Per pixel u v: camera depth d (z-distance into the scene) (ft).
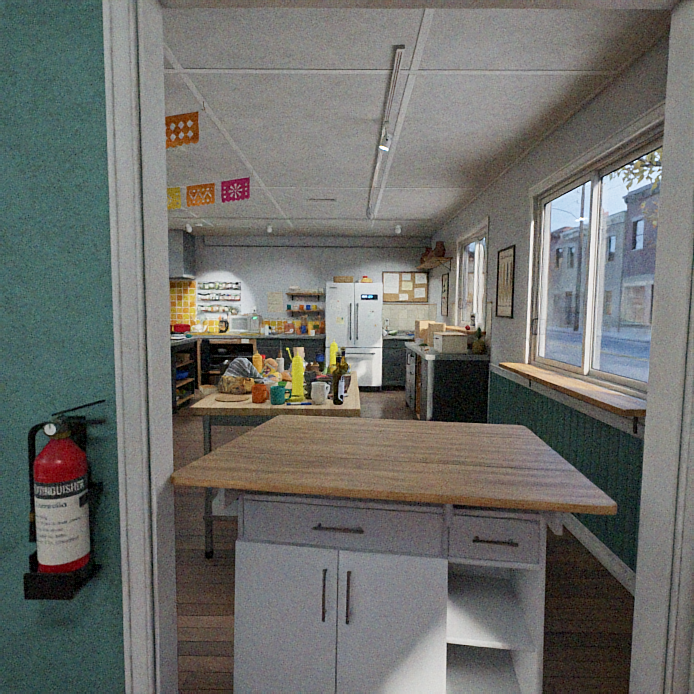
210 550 8.632
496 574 6.042
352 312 25.197
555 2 3.835
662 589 3.959
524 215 12.690
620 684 5.822
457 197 17.455
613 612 7.200
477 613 5.247
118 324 3.720
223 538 9.386
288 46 7.420
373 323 25.238
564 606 7.333
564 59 7.744
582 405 9.357
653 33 7.000
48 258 3.733
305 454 4.995
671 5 3.864
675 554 3.872
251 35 7.128
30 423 3.846
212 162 13.442
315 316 27.737
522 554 4.629
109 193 3.636
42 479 3.481
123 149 3.615
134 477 3.832
